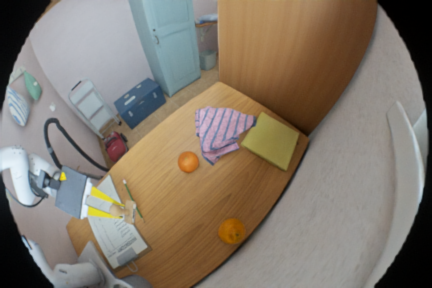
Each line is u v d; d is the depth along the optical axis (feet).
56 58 1.469
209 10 5.183
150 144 1.482
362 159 0.321
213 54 6.668
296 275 0.239
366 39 0.281
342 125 0.706
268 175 1.249
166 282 0.721
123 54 4.021
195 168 1.230
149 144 1.483
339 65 0.721
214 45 7.568
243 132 1.512
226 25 1.313
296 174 1.235
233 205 1.128
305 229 0.447
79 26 1.512
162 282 0.715
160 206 1.133
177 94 6.307
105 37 2.826
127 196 1.170
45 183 0.292
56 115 1.984
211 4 4.893
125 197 1.163
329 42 0.648
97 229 0.916
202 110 1.467
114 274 0.647
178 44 4.430
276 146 1.369
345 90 0.887
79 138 3.124
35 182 0.247
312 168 0.907
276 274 0.330
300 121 1.593
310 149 1.289
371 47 0.285
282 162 1.272
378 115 0.264
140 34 3.712
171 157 1.391
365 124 0.379
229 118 1.536
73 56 2.156
